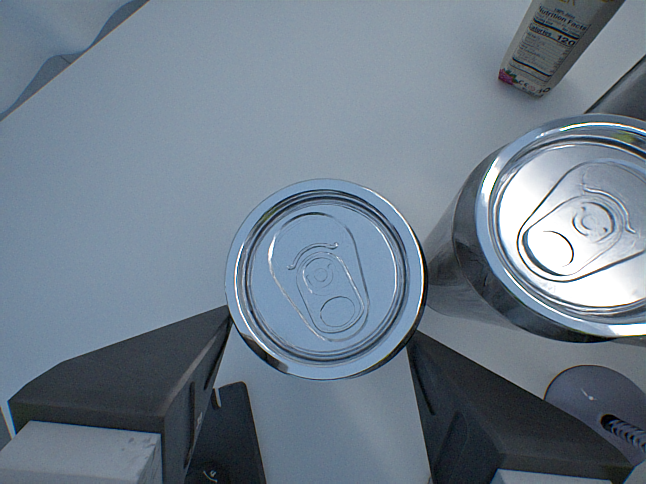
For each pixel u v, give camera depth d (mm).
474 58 277
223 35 332
